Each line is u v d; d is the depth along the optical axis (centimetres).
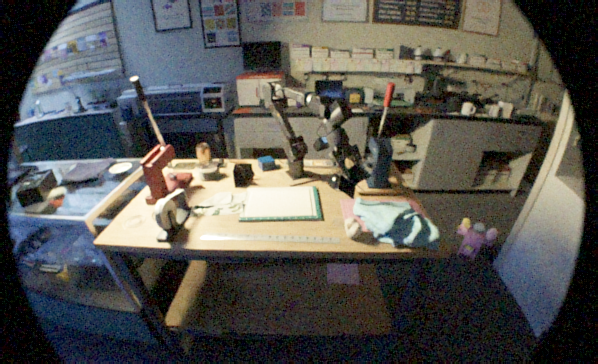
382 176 101.7
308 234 83.6
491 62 229.0
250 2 227.3
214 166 113.8
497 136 225.9
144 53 253.4
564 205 117.8
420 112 218.6
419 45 242.1
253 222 89.5
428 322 145.6
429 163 244.6
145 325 115.2
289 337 112.4
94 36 236.3
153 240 81.6
